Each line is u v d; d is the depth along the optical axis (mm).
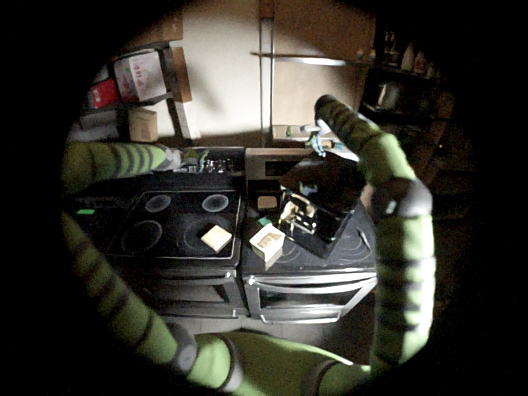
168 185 1263
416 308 253
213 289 1364
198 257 881
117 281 269
